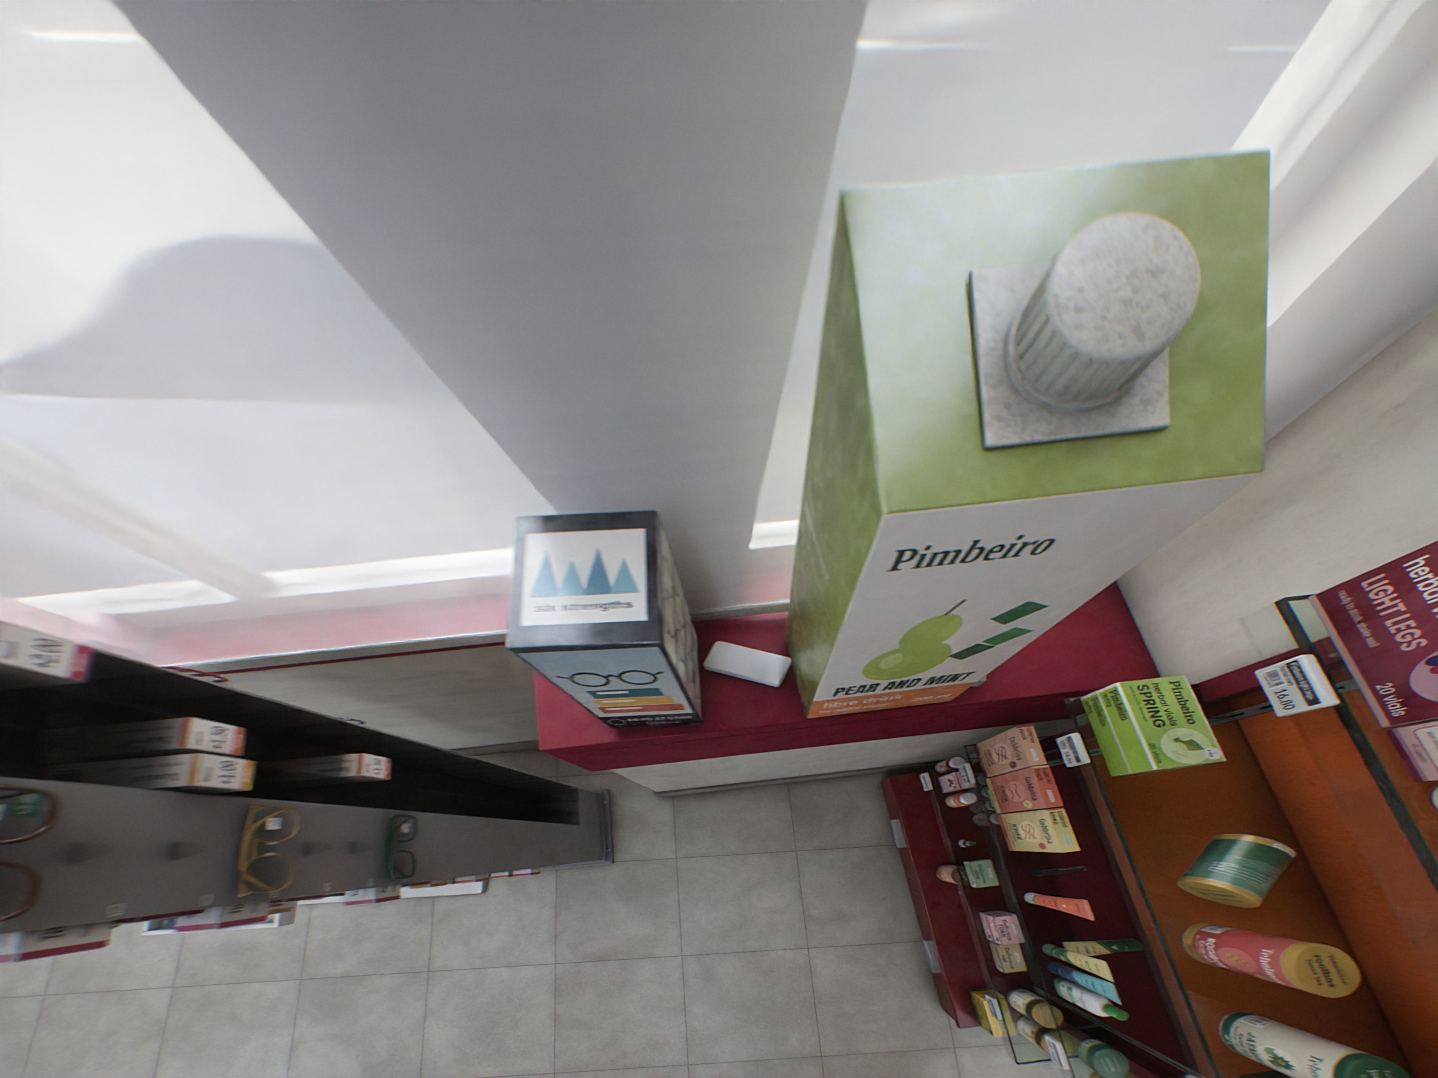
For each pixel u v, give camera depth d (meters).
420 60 0.192
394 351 0.296
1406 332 0.392
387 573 0.507
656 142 0.221
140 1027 1.265
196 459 0.353
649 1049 1.240
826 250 0.270
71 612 0.512
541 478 0.406
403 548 0.472
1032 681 0.672
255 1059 1.242
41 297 0.251
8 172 0.208
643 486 0.428
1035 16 0.198
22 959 0.286
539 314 0.285
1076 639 0.689
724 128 0.219
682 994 1.274
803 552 0.450
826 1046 1.238
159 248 0.238
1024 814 0.768
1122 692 0.533
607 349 0.309
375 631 0.621
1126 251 0.196
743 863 1.365
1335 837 0.511
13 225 0.224
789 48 0.199
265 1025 1.264
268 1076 1.232
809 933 1.312
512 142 0.216
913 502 0.245
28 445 0.328
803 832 1.387
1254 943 0.448
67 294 0.251
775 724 0.660
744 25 0.192
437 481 0.397
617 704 0.549
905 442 0.239
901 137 0.229
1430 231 0.295
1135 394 0.236
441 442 0.362
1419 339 0.386
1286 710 0.352
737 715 0.663
